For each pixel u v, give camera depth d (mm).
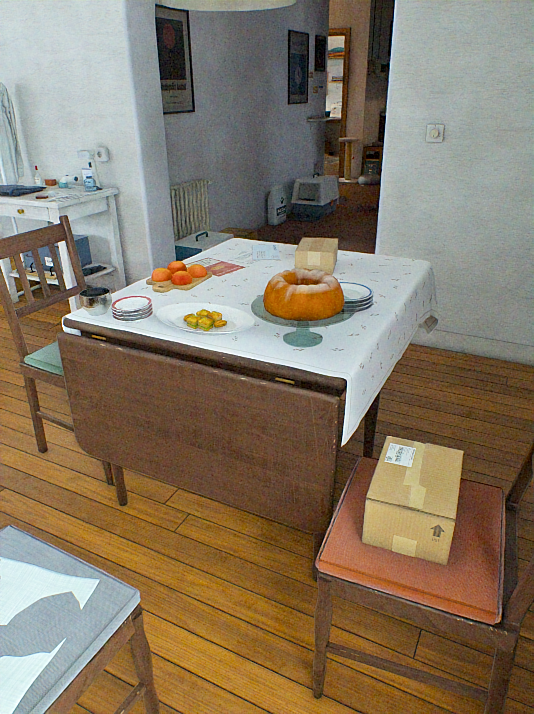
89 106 3506
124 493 1942
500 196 2636
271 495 1459
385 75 8510
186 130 4338
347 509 1264
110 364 1544
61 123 3666
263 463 1425
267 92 5405
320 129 6796
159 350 1554
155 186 3681
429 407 2536
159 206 3762
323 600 1164
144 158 3525
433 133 2630
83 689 965
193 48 4213
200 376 1404
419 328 3103
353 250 4960
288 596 1606
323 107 6757
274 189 5781
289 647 1459
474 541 1168
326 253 1921
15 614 1019
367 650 1447
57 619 1007
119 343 1619
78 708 1319
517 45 2357
